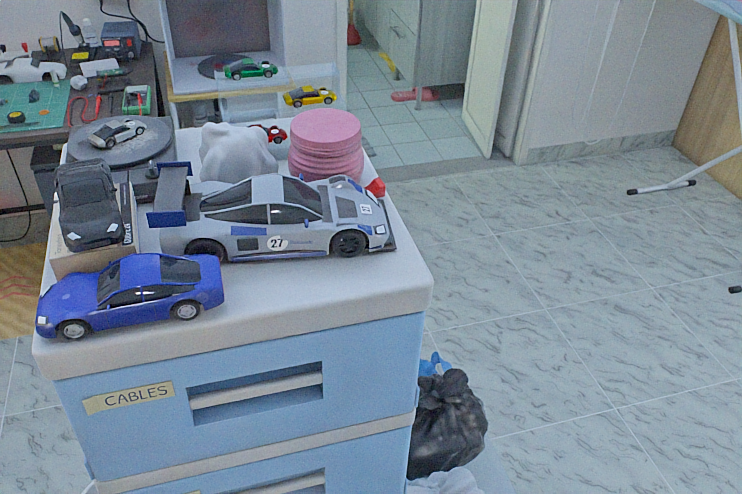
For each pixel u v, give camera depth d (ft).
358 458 2.824
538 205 9.146
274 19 6.915
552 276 7.963
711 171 9.849
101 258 2.140
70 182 2.140
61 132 5.581
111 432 2.267
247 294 2.175
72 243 2.050
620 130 10.137
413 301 2.269
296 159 2.550
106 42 6.586
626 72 9.457
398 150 10.218
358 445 2.760
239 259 2.269
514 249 8.355
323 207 2.364
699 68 9.800
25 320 7.072
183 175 2.319
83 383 2.082
